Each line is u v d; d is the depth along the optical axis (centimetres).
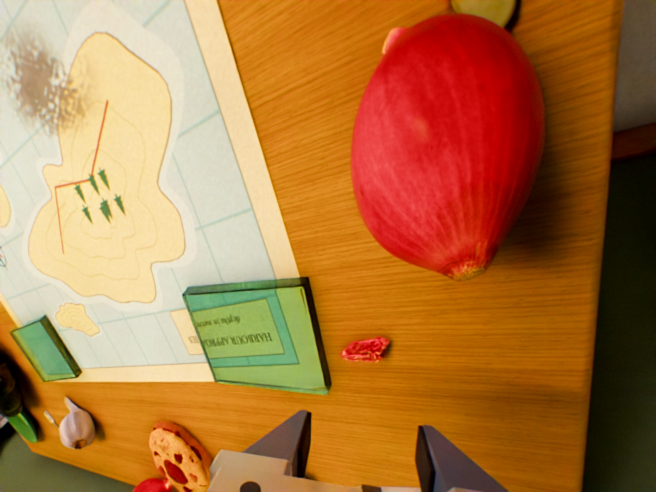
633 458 40.1
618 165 72.0
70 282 44.3
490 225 13.7
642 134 73.6
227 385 39.2
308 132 22.2
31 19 27.9
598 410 44.8
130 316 41.5
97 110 29.2
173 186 29.2
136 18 23.8
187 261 32.7
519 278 20.5
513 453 26.2
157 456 51.7
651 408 42.5
